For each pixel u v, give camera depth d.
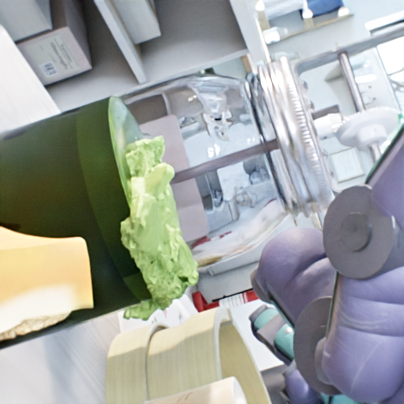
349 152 6.135
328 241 0.114
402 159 0.106
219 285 5.926
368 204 0.110
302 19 6.698
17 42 2.278
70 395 0.532
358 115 0.526
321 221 5.952
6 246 0.266
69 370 0.543
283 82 0.517
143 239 0.343
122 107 0.387
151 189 0.349
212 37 2.357
